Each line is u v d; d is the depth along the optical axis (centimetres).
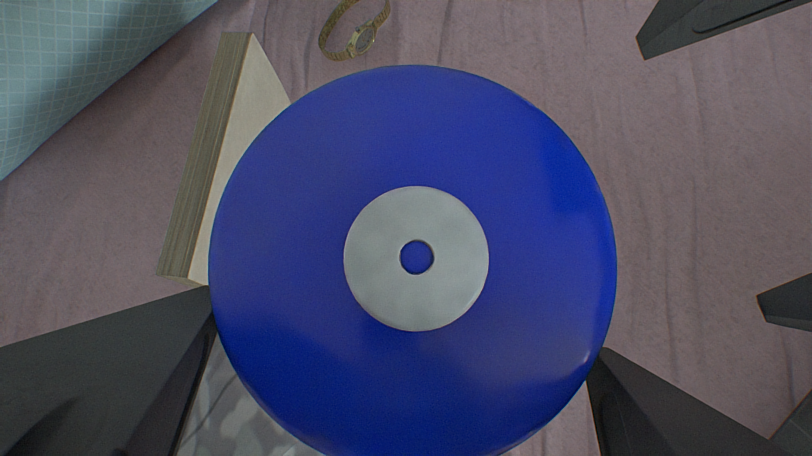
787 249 44.8
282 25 54.3
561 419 43.1
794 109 47.6
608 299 9.9
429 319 8.0
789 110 47.7
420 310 8.0
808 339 43.0
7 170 49.4
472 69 51.4
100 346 8.8
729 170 46.9
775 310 10.9
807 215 45.3
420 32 52.8
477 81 10.2
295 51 53.5
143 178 51.6
